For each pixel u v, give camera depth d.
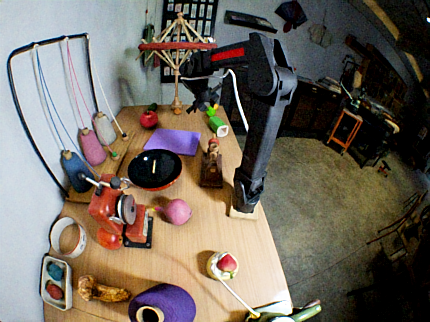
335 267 0.975
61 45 0.253
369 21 1.390
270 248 0.390
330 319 0.579
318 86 1.903
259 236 0.418
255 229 0.435
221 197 0.513
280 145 2.372
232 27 1.804
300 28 1.809
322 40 1.874
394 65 2.033
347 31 1.713
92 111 0.579
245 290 0.295
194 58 0.379
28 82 0.171
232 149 0.716
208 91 0.506
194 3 1.398
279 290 0.293
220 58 0.313
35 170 0.246
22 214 0.166
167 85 2.307
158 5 1.211
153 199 0.470
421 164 3.005
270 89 0.229
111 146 0.604
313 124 2.387
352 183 1.893
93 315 0.157
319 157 2.283
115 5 0.464
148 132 0.743
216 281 0.310
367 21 1.409
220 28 1.801
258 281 0.315
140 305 0.140
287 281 0.929
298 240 1.222
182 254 0.355
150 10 1.027
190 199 0.492
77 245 0.265
